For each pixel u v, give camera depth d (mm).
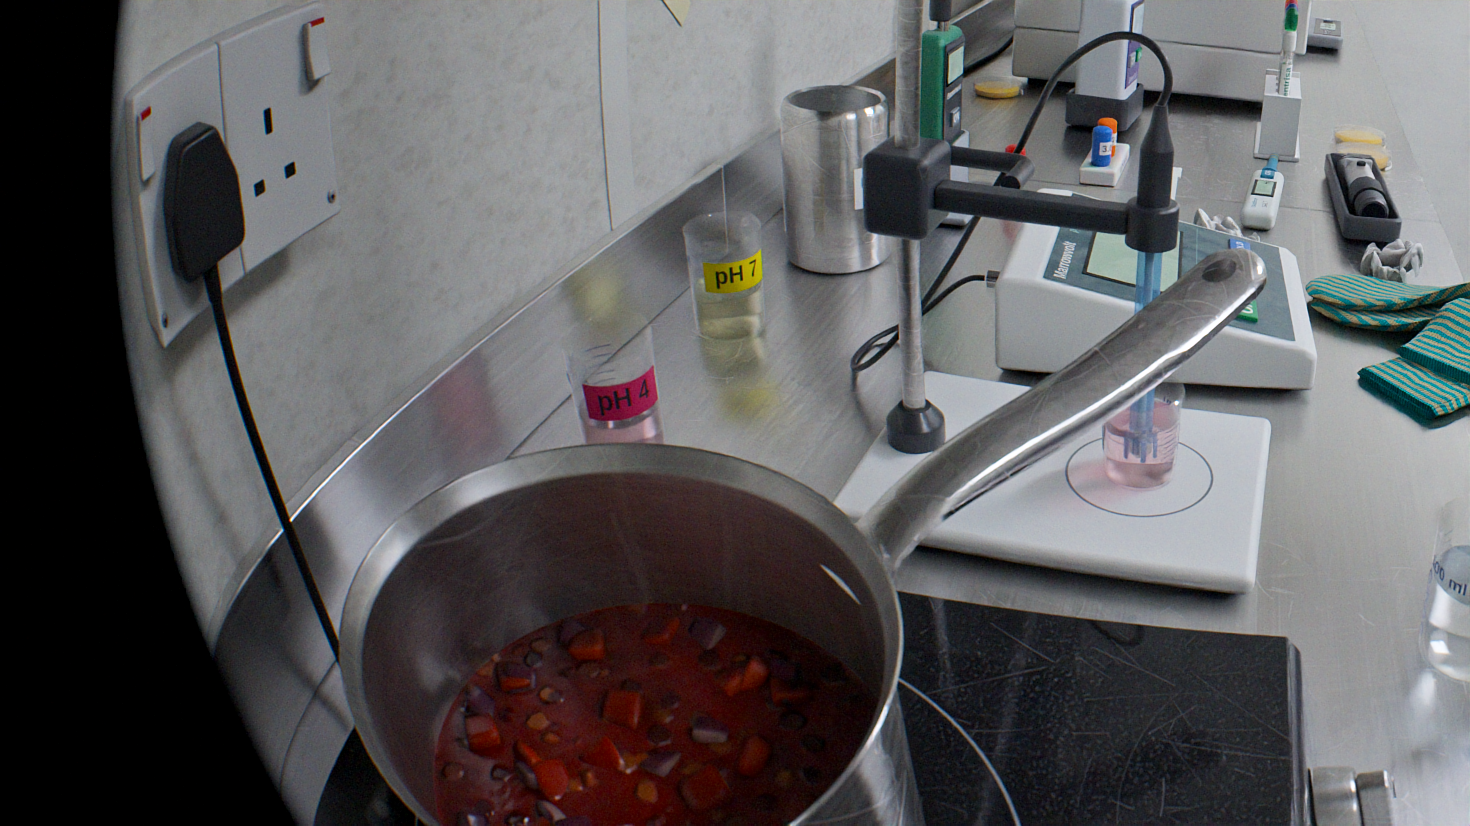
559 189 491
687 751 208
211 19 185
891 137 479
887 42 1071
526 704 196
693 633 249
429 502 189
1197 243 751
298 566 206
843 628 252
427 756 152
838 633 255
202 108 168
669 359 551
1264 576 483
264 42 209
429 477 339
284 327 245
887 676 200
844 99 747
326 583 237
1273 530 520
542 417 452
